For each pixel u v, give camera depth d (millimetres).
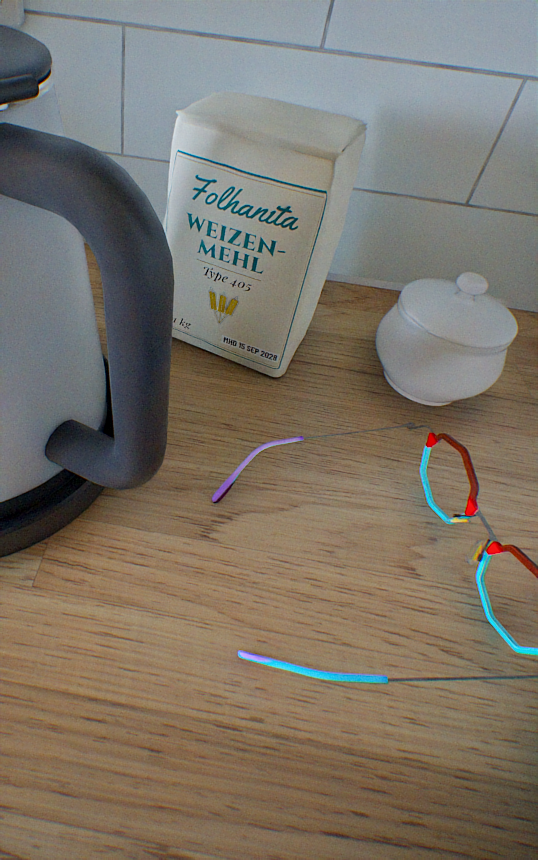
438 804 214
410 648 259
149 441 210
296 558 289
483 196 443
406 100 405
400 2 366
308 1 373
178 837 200
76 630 252
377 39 382
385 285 508
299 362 414
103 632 252
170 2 386
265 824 205
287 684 242
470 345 338
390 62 390
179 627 257
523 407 397
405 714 237
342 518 311
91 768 213
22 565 273
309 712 234
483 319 347
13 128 172
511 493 336
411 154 430
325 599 273
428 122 412
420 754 226
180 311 396
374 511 316
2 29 209
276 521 305
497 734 234
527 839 208
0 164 169
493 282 492
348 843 203
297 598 272
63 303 235
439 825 209
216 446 343
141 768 214
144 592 268
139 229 157
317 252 324
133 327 172
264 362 387
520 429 379
